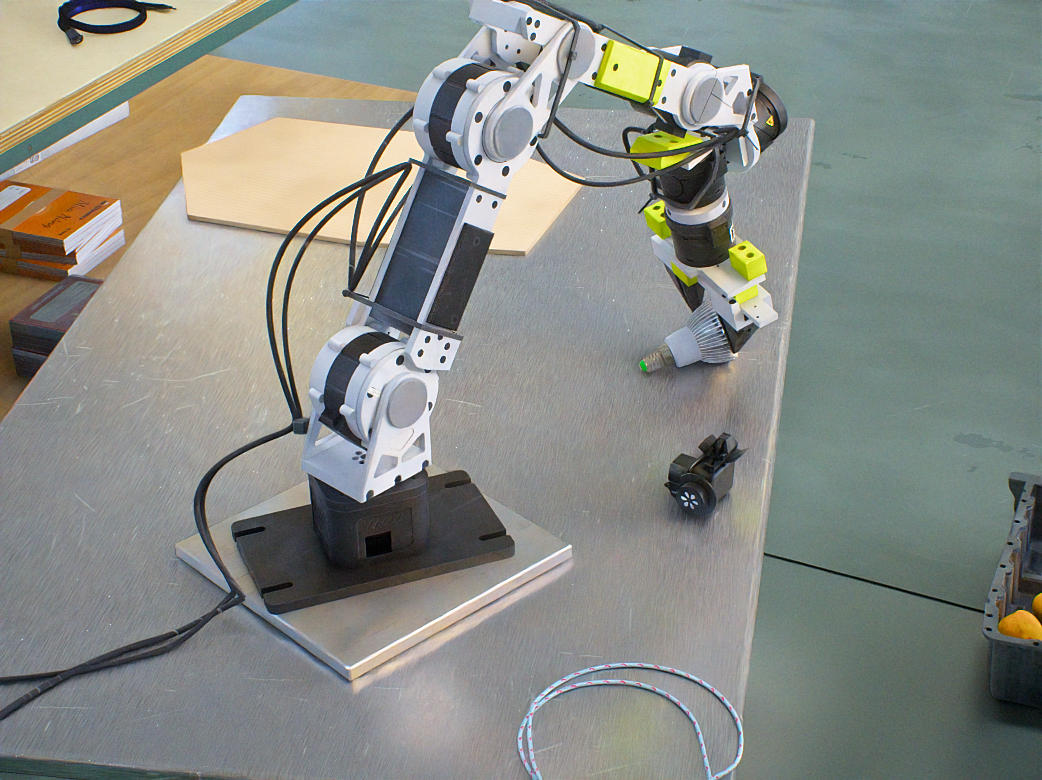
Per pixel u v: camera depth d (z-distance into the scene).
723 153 1.827
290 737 1.537
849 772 2.681
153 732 1.546
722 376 1.976
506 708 1.559
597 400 1.944
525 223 2.259
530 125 1.625
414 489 1.662
